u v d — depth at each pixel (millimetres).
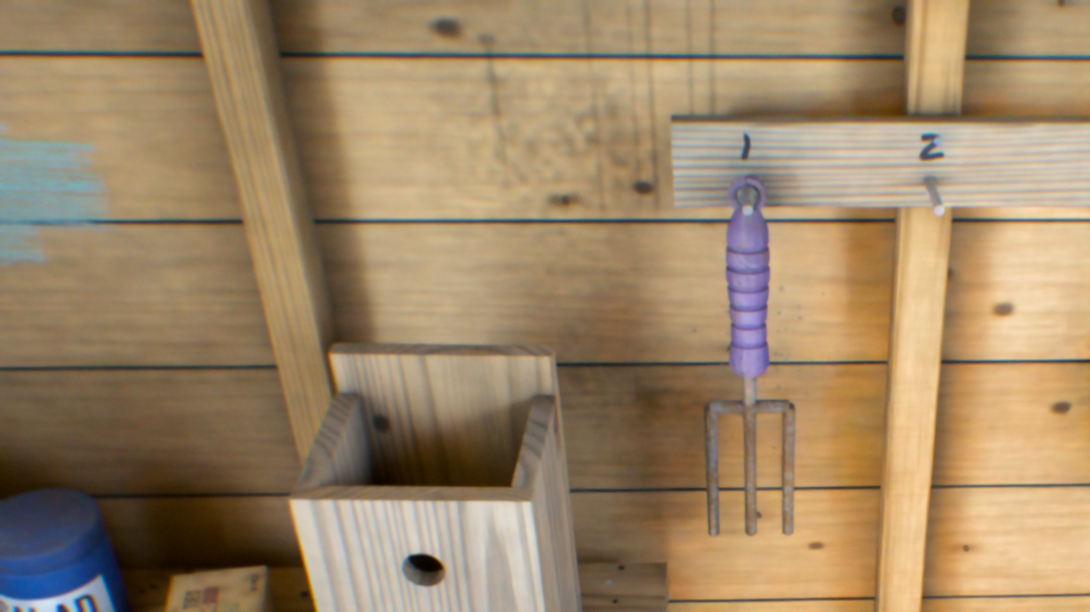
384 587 982
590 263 1129
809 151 1018
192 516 1255
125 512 1249
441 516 947
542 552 984
